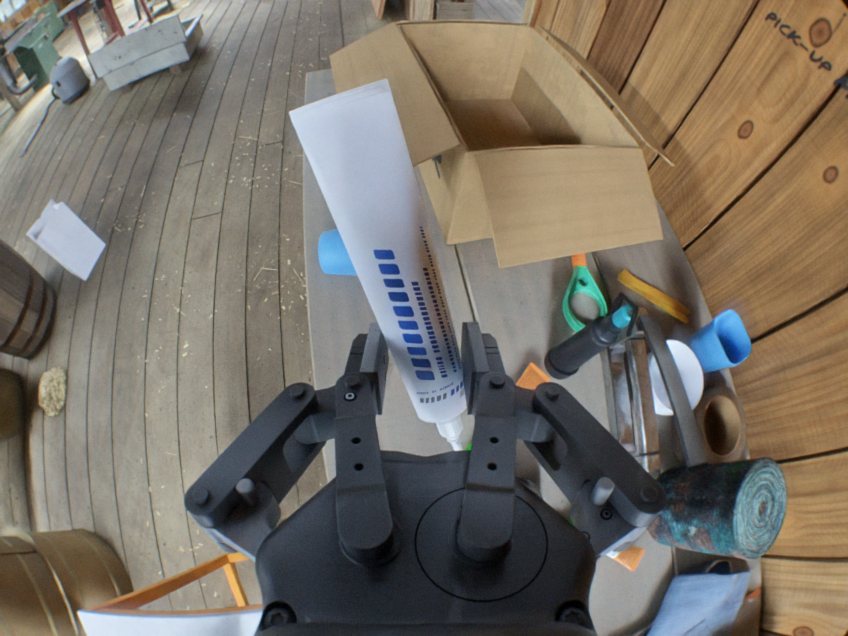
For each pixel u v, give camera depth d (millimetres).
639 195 341
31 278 1033
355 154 126
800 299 300
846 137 172
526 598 62
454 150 343
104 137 1685
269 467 99
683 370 380
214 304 1303
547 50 435
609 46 539
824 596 172
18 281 932
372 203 130
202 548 964
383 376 148
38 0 2160
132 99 1843
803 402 298
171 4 2488
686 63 382
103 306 1258
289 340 1268
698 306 458
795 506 285
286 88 1821
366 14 2277
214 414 1148
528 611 59
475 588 65
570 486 104
